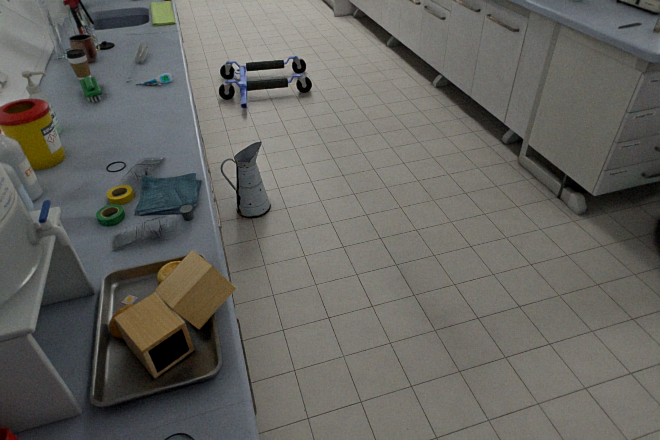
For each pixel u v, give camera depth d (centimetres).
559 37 236.2
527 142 276.7
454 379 177.2
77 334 88.9
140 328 79.1
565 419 164.5
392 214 254.0
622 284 211.4
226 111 354.3
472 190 268.9
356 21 512.5
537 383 175.2
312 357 186.2
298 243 238.1
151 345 76.6
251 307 206.7
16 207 66.9
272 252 233.5
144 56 194.6
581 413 166.0
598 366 180.1
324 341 191.9
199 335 87.8
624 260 222.9
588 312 199.9
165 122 153.9
